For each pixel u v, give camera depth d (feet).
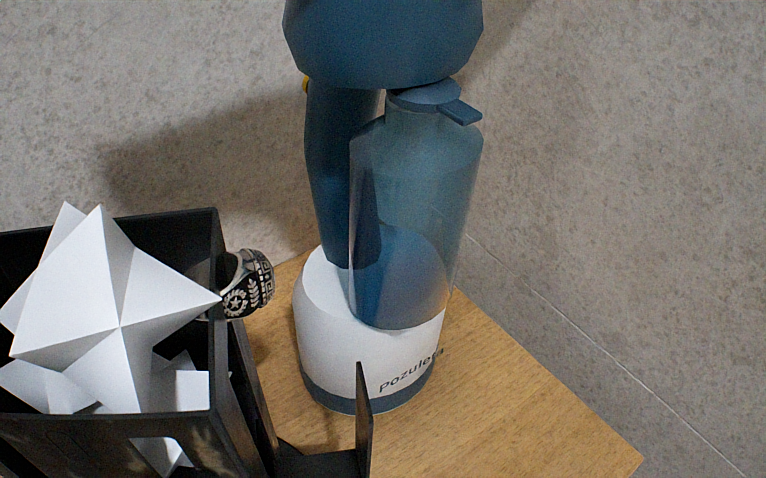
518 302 1.484
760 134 0.721
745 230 0.815
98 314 0.330
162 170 0.998
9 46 0.645
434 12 0.526
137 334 0.363
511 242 1.409
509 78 1.174
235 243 1.249
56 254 0.329
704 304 0.952
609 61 0.934
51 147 0.803
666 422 1.146
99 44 0.759
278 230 1.318
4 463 0.357
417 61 0.554
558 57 1.033
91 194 0.916
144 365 0.375
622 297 1.148
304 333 0.911
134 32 0.790
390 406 1.034
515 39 1.106
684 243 0.950
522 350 1.203
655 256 1.026
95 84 0.797
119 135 0.888
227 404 0.384
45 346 0.289
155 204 1.033
